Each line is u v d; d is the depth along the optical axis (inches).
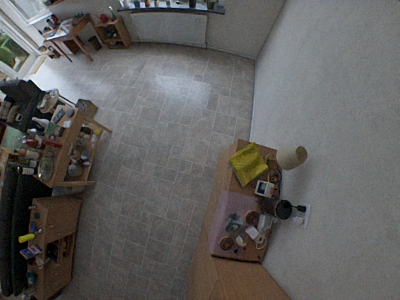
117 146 67.81
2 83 42.25
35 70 88.90
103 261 54.33
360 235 9.70
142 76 77.59
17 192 32.12
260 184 32.05
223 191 35.48
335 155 17.93
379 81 9.40
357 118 13.87
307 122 27.29
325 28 19.35
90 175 64.61
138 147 67.47
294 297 14.88
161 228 58.71
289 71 37.55
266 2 42.14
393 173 7.43
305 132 27.63
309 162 24.61
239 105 71.64
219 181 47.80
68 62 86.44
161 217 59.89
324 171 19.89
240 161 34.15
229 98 72.71
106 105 73.72
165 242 57.19
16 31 56.78
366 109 12.13
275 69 48.78
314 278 13.52
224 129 68.63
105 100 74.59
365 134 12.29
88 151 57.28
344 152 16.04
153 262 54.82
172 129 69.13
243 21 56.41
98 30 67.98
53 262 41.61
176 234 58.00
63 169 41.99
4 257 22.94
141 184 63.39
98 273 52.51
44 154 39.20
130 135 68.97
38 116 56.38
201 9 52.71
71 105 75.22
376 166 10.00
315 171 22.28
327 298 9.54
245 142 36.18
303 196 23.93
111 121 71.16
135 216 60.01
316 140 23.54
